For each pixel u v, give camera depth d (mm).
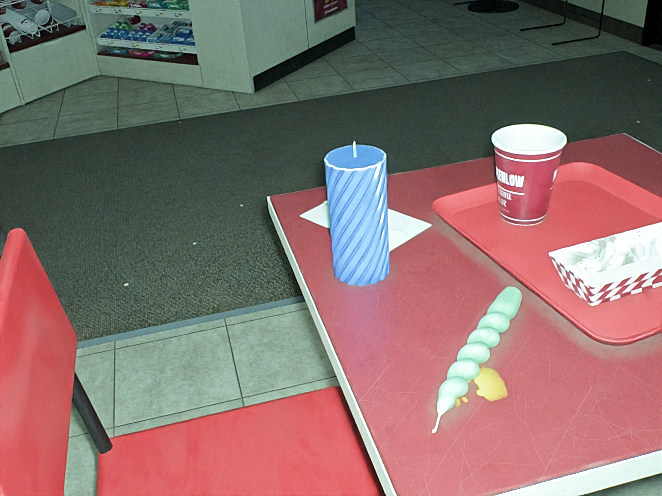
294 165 2966
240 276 2238
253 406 1084
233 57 3825
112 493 956
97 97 4039
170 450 1016
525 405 631
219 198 2744
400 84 3825
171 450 1016
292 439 1017
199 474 973
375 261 804
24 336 738
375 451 601
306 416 1055
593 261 793
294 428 1036
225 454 1002
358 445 998
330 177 762
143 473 983
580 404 627
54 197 2869
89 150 3299
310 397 1091
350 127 3302
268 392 1767
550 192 886
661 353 677
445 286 804
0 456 591
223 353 1916
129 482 971
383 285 815
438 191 1014
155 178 2958
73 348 906
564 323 729
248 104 3727
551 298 763
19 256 803
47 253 2464
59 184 2979
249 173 2930
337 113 3481
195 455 1004
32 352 747
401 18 5162
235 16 3688
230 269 2279
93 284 2262
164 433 1047
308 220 968
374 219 779
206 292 2172
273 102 3724
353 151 765
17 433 641
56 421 756
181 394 1785
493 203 963
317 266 862
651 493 1421
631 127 3047
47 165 3175
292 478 955
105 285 2251
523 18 4886
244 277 2231
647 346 688
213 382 1816
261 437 1025
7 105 3926
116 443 1037
